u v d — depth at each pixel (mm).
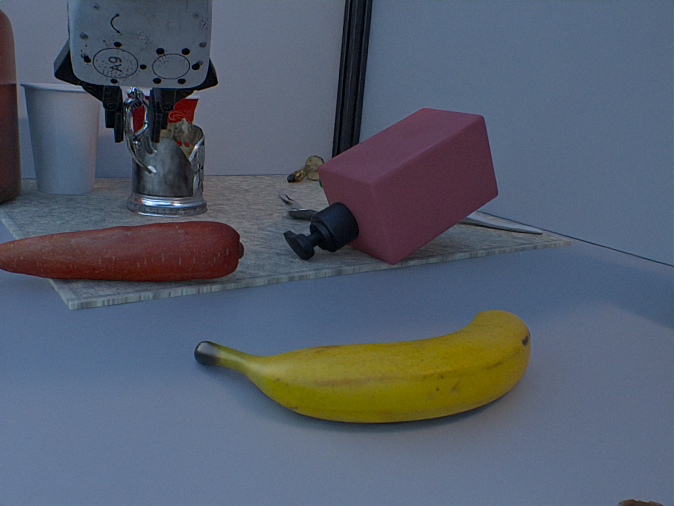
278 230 592
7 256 391
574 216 692
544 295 484
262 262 488
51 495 215
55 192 658
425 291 467
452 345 283
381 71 927
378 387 261
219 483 229
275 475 237
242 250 426
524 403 310
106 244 397
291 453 252
